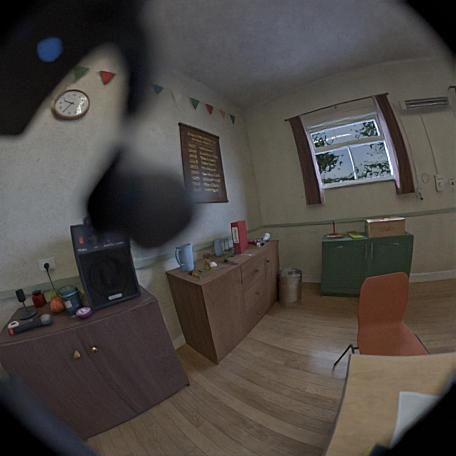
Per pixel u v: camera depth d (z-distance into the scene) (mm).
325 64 1163
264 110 2251
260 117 2329
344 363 612
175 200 55
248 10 601
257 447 229
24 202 470
